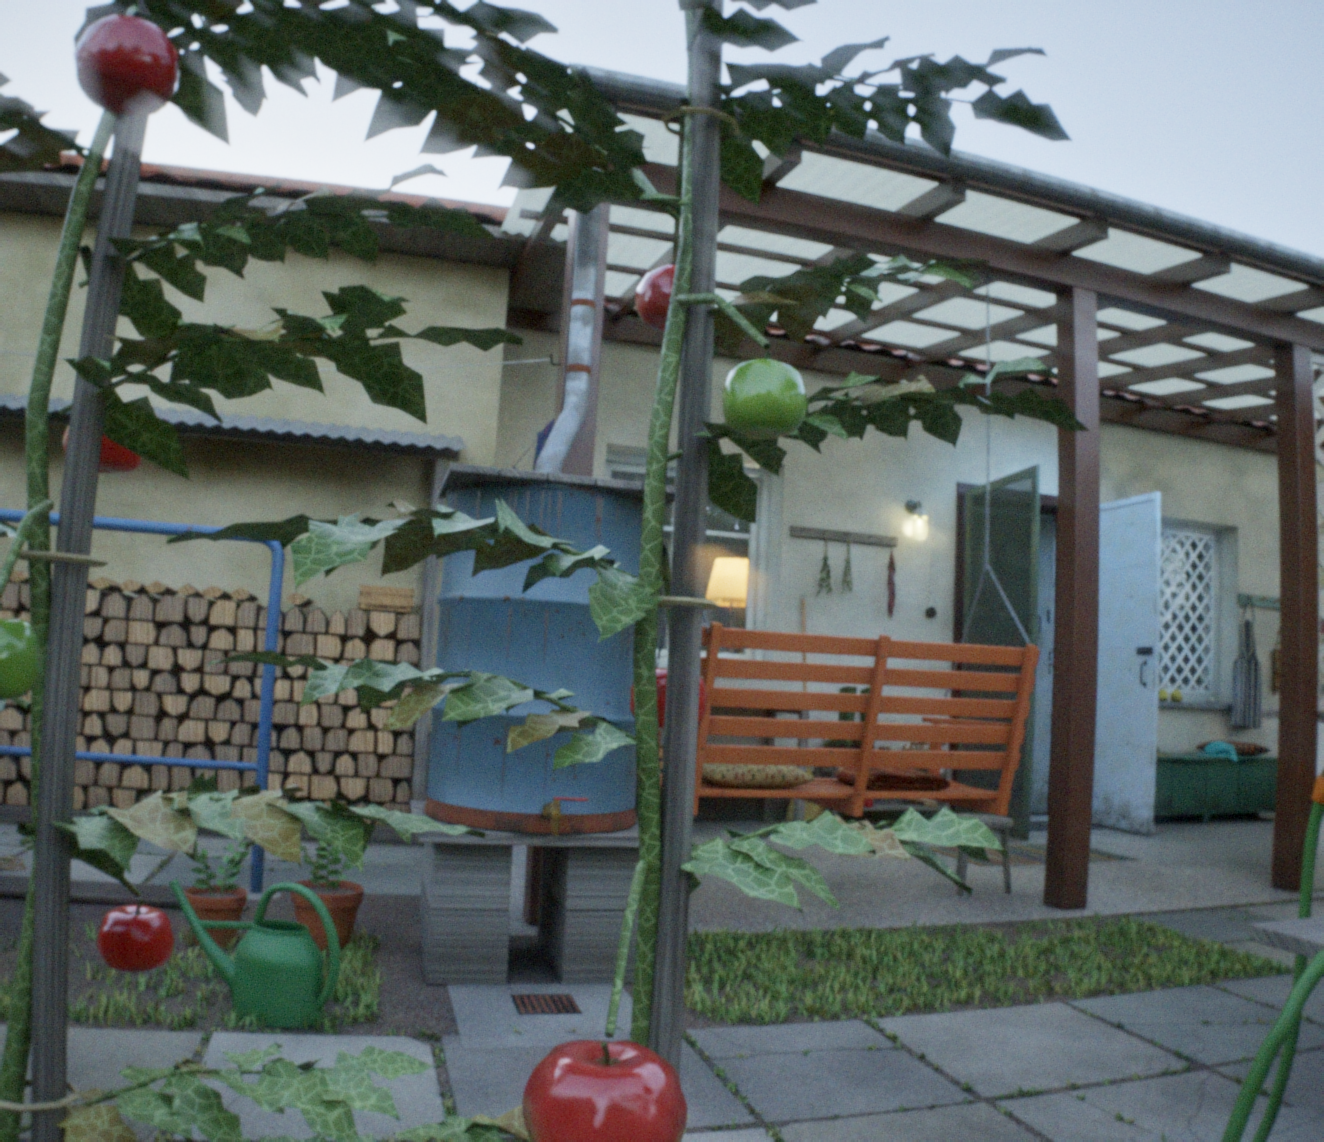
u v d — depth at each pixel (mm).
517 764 2433
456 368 4943
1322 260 3721
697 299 751
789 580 6006
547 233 4273
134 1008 1937
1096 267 3848
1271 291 4270
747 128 840
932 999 2481
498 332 704
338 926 2587
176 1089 716
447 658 2562
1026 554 5560
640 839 755
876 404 797
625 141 720
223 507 4603
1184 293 3969
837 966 2780
